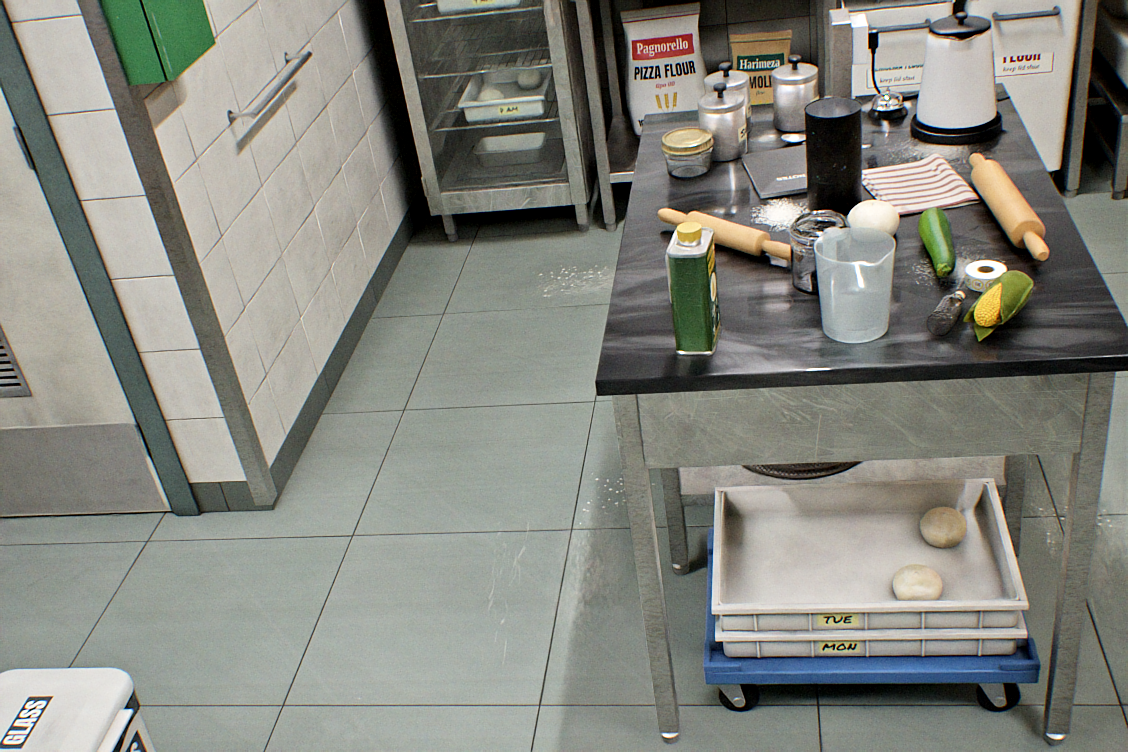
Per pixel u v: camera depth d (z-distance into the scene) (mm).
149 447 3110
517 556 2905
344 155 3854
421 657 2663
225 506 3211
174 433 3092
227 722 2580
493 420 3414
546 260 4211
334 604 2850
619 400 1921
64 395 3066
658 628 2191
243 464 3119
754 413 1902
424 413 3494
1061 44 3769
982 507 2469
